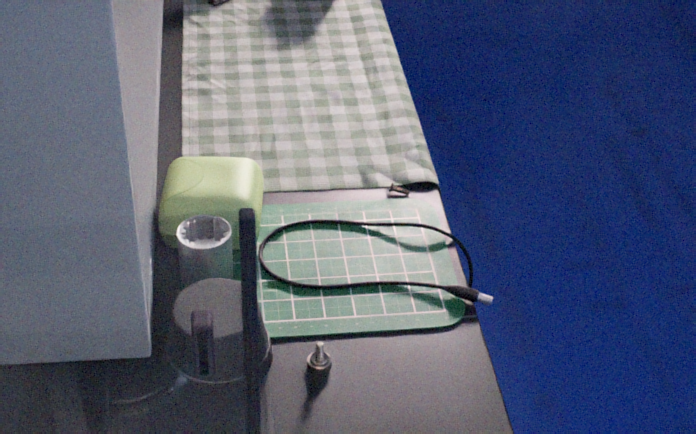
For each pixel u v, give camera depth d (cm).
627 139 264.3
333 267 92.1
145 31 118.8
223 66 118.8
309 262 92.5
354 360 83.7
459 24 309.3
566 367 200.8
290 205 98.9
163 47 122.0
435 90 279.2
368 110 112.6
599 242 231.3
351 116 111.6
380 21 127.9
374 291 89.9
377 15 129.1
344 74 118.4
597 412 191.9
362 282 90.1
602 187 247.6
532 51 298.2
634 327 210.2
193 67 118.4
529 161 254.9
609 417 191.0
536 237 231.9
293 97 114.1
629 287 219.8
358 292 89.7
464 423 78.9
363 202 99.6
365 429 78.1
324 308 88.0
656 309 214.6
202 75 117.1
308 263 92.4
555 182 248.5
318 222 96.7
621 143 262.7
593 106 276.1
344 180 102.5
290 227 96.3
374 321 87.0
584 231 234.2
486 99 276.7
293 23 127.5
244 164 95.2
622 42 304.8
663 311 214.2
